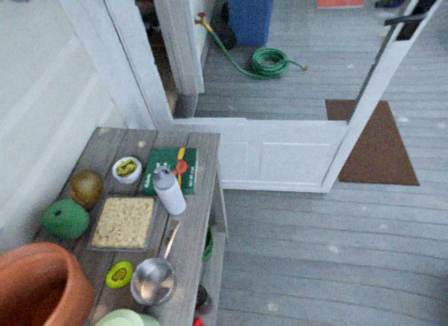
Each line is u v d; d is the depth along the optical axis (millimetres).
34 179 612
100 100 837
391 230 1441
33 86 605
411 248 1386
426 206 1513
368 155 1721
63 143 689
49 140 655
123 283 543
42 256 480
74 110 730
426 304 1255
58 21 662
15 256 463
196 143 755
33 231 618
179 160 683
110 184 688
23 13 583
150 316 501
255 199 1579
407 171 1640
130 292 538
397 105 1973
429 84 2081
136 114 1059
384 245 1397
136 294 502
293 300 1267
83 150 782
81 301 470
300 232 1453
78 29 716
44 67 634
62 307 406
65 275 530
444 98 1986
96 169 718
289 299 1270
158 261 533
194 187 651
